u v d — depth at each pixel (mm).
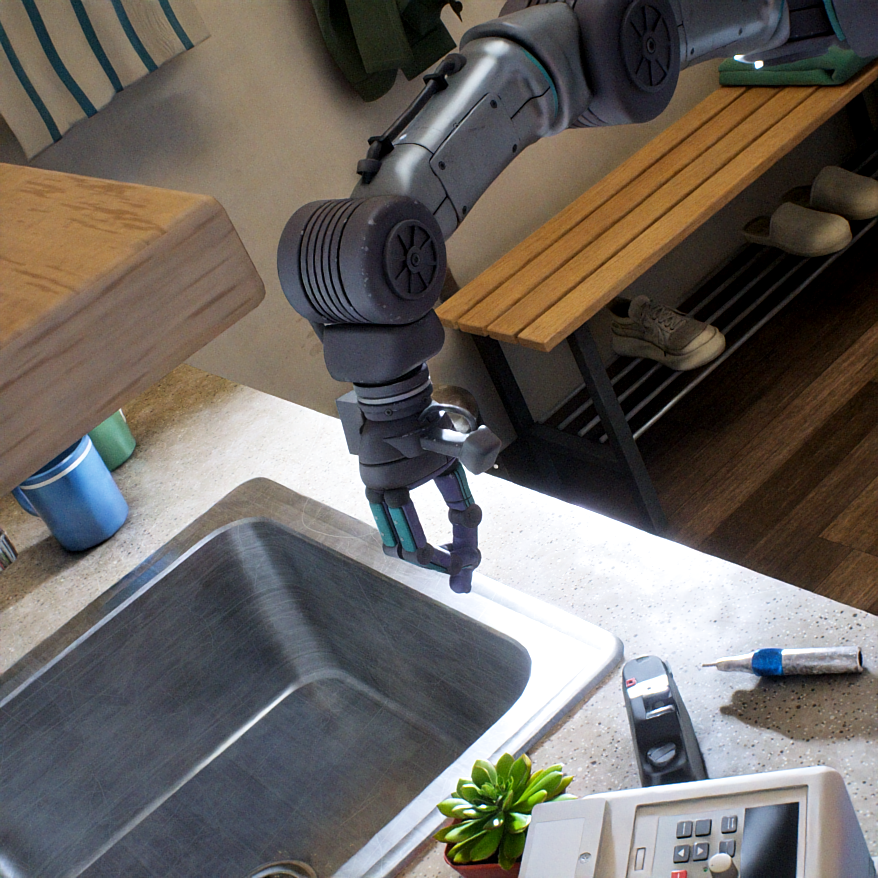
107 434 1517
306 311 736
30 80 2092
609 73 815
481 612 1100
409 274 713
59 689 1291
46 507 1394
